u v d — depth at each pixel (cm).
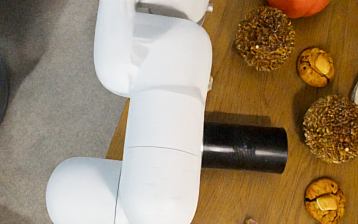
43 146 164.6
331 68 99.2
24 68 172.9
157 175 33.4
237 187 91.0
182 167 34.3
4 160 161.9
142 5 42.8
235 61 99.3
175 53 36.4
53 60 174.9
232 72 98.5
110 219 41.3
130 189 34.0
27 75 172.2
